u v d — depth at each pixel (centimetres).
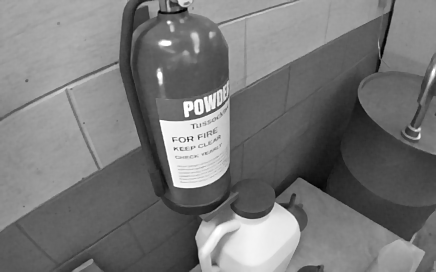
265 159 109.2
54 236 54.6
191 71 37.8
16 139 40.3
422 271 142.9
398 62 149.2
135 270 83.6
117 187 62.0
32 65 37.3
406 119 102.0
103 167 56.6
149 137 47.9
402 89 118.2
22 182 44.2
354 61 129.7
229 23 62.0
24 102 38.9
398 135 95.3
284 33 78.5
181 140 45.3
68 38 39.5
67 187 52.1
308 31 87.0
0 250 44.7
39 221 50.2
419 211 106.1
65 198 52.8
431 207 105.9
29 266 52.1
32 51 36.3
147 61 37.4
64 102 44.2
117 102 51.9
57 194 51.0
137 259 81.4
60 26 37.6
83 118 48.2
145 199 70.9
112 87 49.6
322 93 118.5
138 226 74.1
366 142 106.3
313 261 101.0
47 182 48.2
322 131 142.0
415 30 132.0
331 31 98.3
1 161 39.6
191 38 36.9
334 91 127.9
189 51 36.9
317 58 100.1
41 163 45.7
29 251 50.8
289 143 118.3
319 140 145.4
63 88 42.9
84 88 45.7
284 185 140.1
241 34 66.5
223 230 62.1
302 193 125.9
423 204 101.9
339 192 132.1
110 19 42.9
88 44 42.4
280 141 110.9
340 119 155.3
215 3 56.4
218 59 39.5
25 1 31.7
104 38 43.9
